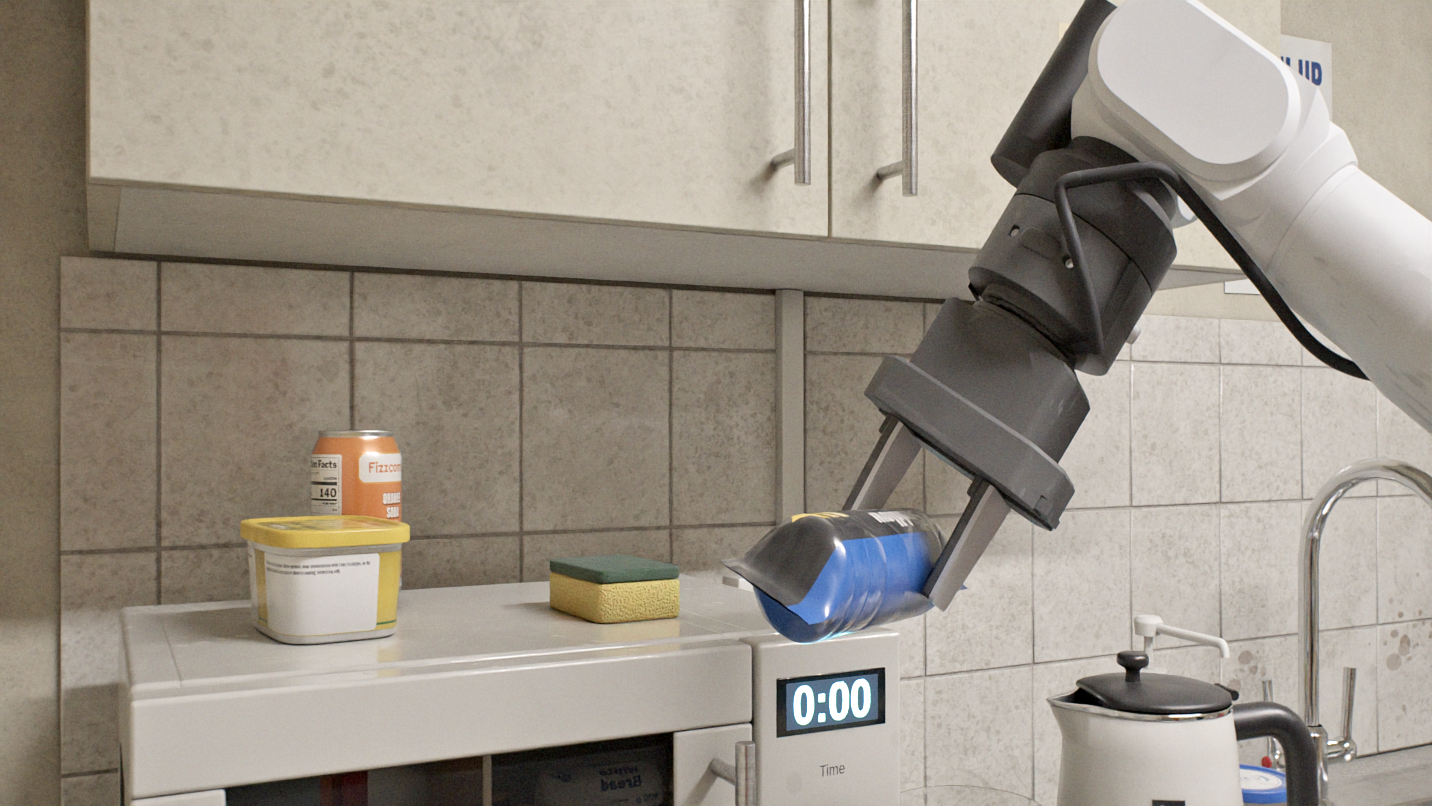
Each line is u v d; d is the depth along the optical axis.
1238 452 1.588
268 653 0.742
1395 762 1.670
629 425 1.203
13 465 0.971
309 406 1.067
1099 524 1.479
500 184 0.821
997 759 1.408
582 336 1.180
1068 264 0.630
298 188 0.763
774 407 1.276
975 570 1.394
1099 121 0.649
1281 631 1.624
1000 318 0.644
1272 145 0.589
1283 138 0.589
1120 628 1.494
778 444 1.270
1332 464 1.670
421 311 1.111
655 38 0.872
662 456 1.219
